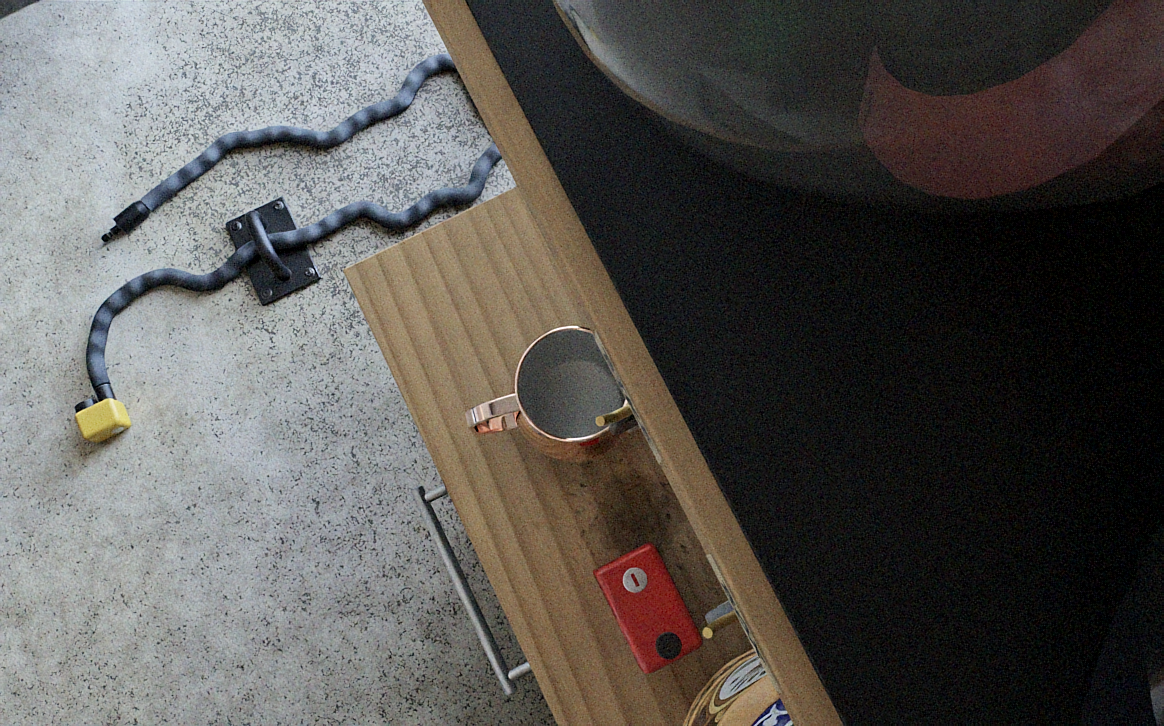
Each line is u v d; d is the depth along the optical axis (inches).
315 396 64.25
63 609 61.96
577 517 31.57
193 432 63.88
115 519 62.93
